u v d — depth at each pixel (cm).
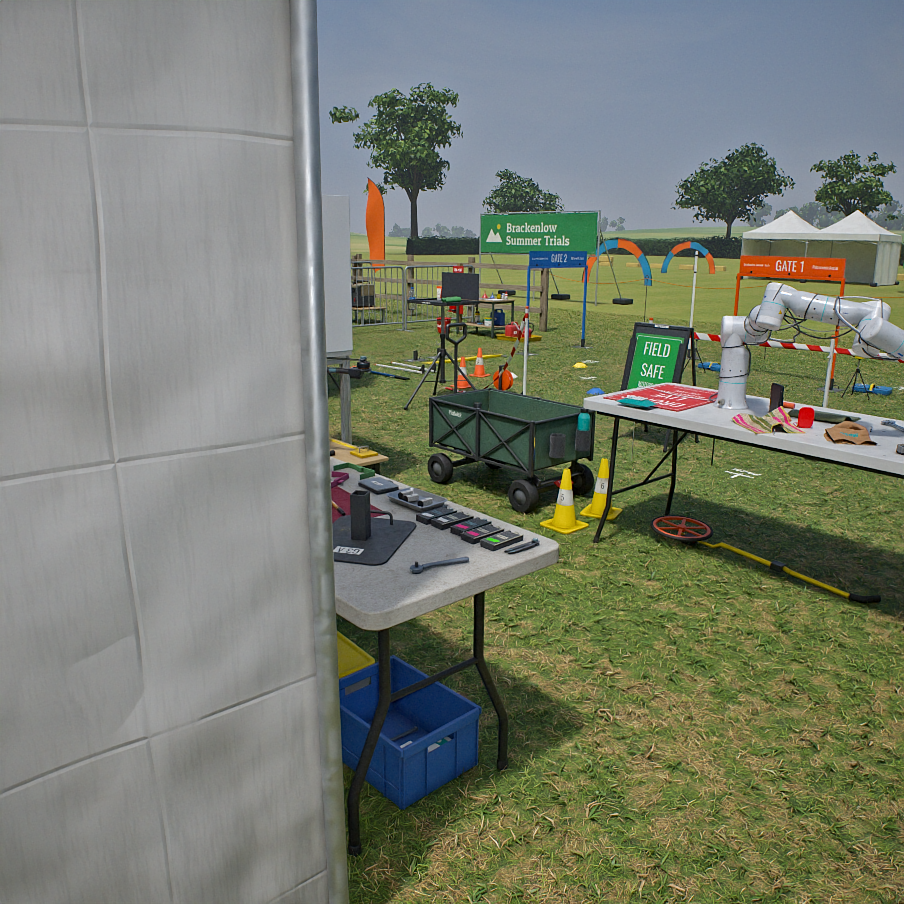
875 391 800.1
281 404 128.8
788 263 833.4
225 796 137.2
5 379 100.6
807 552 380.9
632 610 322.6
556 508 415.9
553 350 1106.5
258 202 118.6
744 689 264.1
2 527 103.8
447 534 202.6
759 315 314.8
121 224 106.0
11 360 100.7
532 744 235.3
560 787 216.1
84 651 114.9
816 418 334.8
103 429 110.2
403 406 722.6
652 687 263.3
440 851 192.5
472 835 198.0
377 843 195.0
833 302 299.9
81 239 103.1
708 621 308.4
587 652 289.2
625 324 1461.1
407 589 170.3
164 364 114.3
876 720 245.1
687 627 308.0
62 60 97.0
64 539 109.8
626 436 608.7
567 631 305.0
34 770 113.1
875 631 301.5
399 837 197.1
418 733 239.2
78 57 98.0
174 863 132.7
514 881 183.0
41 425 104.8
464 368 814.8
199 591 125.8
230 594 129.7
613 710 252.6
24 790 112.6
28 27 93.7
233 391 122.5
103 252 105.2
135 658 120.4
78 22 97.0
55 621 111.1
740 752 230.6
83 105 99.7
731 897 177.3
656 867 185.4
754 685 266.5
